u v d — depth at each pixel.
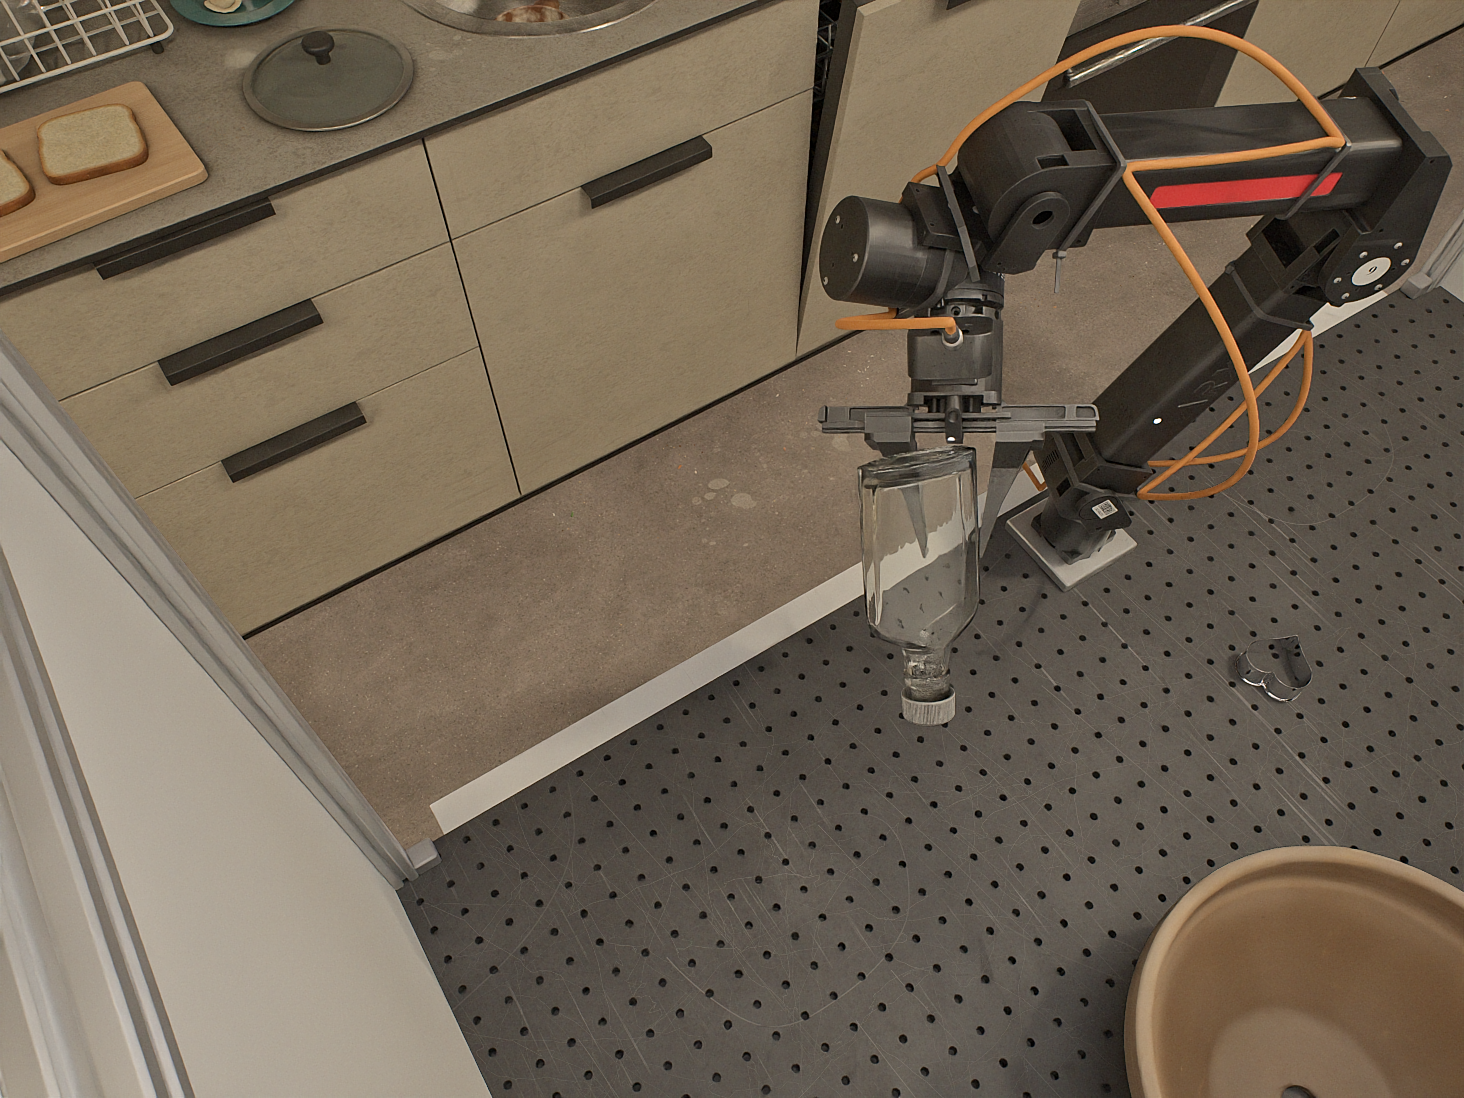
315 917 0.518
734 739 0.959
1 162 1.308
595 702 1.962
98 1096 0.186
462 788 0.941
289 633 2.038
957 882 0.894
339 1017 0.459
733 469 2.226
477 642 2.026
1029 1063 0.825
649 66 1.532
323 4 1.517
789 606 1.030
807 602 1.033
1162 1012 0.772
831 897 0.888
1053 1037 0.834
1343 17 2.452
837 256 0.704
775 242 1.942
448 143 1.446
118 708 0.377
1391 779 0.938
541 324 1.772
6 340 0.405
